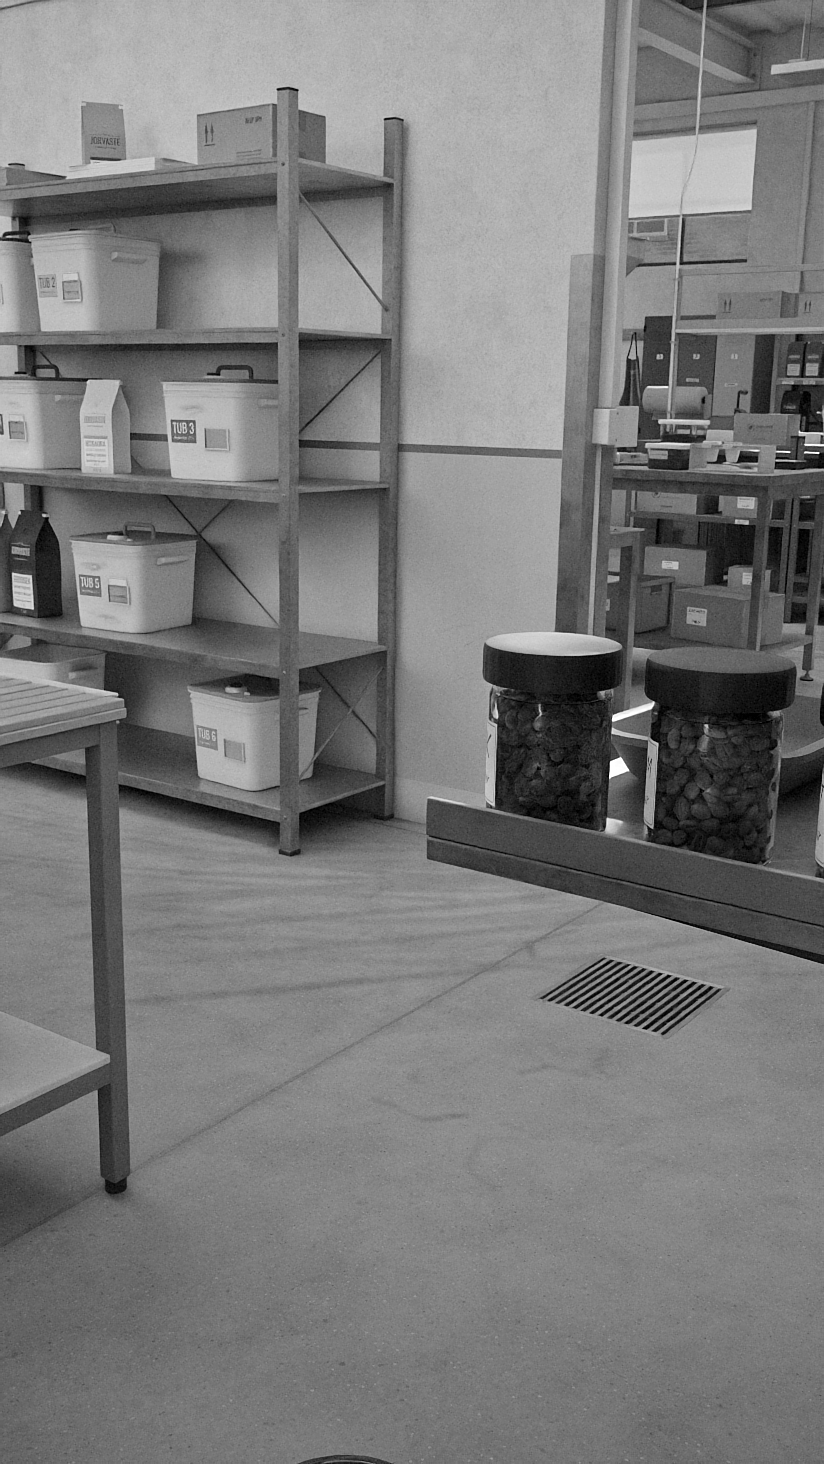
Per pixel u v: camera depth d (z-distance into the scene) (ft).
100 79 13.740
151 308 13.135
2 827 12.743
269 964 9.774
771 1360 5.818
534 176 11.243
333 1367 5.728
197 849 12.221
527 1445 5.321
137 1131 7.532
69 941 10.123
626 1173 7.205
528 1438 5.356
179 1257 6.439
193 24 12.956
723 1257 6.512
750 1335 5.971
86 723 6.258
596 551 11.851
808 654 20.096
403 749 13.057
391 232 11.932
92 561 13.203
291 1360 5.765
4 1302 6.102
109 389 12.891
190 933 10.312
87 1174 7.110
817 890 1.776
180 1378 5.649
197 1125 7.604
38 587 13.925
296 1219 6.752
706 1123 7.720
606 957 9.998
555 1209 6.873
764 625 19.045
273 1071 8.226
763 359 34.441
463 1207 6.876
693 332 27.098
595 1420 5.457
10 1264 6.367
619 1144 7.485
